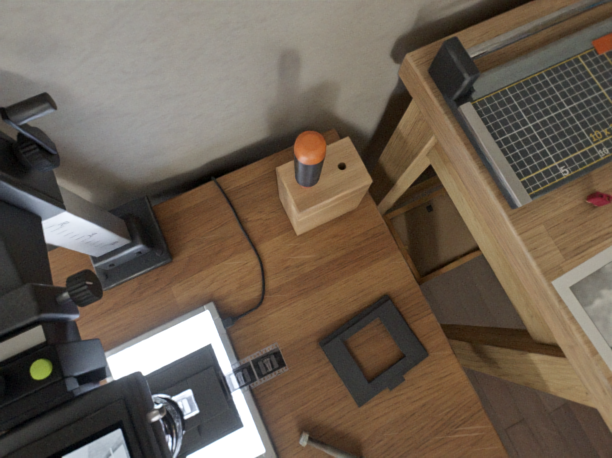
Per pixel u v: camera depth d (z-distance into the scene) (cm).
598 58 44.3
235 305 50.0
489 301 124.0
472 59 40.5
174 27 31.6
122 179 50.1
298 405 47.3
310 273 51.2
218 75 39.7
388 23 44.9
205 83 39.9
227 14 32.9
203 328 48.3
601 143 41.7
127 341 48.6
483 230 55.5
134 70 33.9
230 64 39.0
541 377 53.5
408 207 107.6
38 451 21.4
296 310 50.0
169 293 50.2
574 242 40.6
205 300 50.0
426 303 50.6
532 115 42.3
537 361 52.8
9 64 28.0
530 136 41.7
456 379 48.4
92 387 25.0
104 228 39.6
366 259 51.8
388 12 43.0
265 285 50.7
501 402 116.8
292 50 41.5
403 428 46.9
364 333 49.5
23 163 27.4
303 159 32.7
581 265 40.0
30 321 23.2
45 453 21.4
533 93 43.0
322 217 48.5
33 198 27.3
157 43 32.4
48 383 21.7
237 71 40.5
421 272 104.1
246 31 35.8
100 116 37.3
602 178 42.4
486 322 122.4
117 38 30.1
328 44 43.4
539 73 43.6
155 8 29.2
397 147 65.6
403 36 49.1
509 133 41.7
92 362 25.3
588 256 40.3
